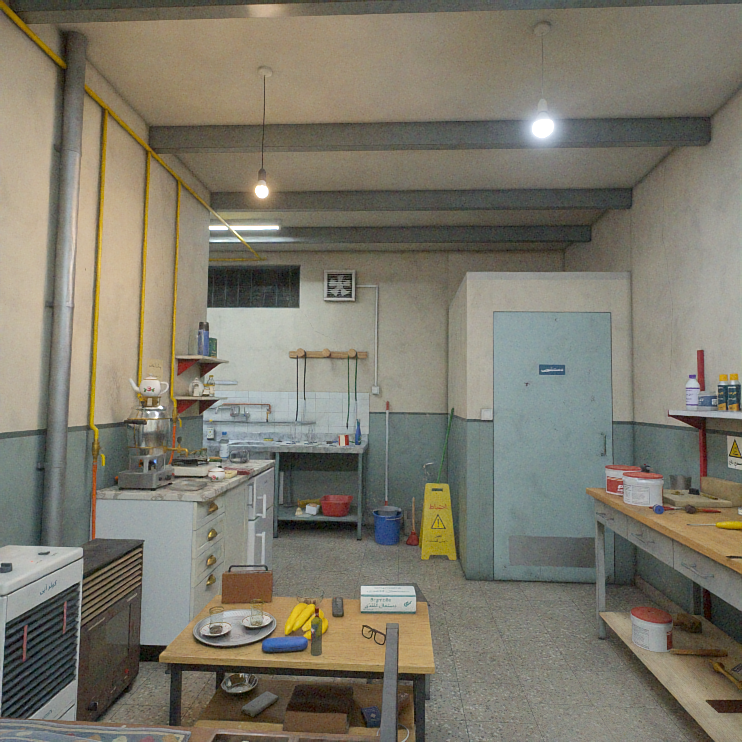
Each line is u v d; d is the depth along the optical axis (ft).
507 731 6.904
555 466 12.700
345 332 18.495
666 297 11.113
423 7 6.393
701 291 9.811
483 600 11.381
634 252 12.675
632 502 8.381
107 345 8.810
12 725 4.578
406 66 8.243
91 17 6.635
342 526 17.737
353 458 18.201
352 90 8.906
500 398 12.876
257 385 18.554
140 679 8.051
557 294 12.950
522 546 12.623
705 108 9.316
